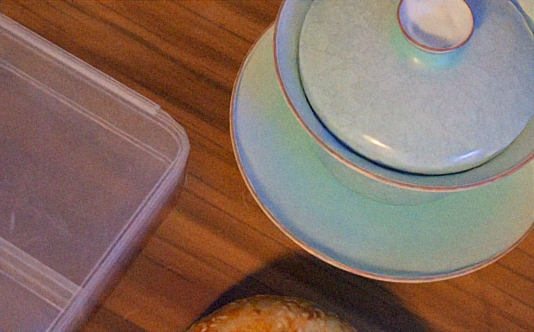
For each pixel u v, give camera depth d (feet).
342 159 1.126
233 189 1.340
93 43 1.431
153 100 1.395
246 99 1.342
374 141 1.141
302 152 1.334
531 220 1.291
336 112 1.154
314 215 1.282
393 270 1.240
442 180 1.147
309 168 1.323
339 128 1.152
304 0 1.254
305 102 1.186
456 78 1.167
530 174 1.342
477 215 1.313
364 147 1.144
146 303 1.246
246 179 1.268
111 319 1.230
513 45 1.214
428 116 1.145
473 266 1.244
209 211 1.319
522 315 1.297
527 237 1.355
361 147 1.147
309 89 1.175
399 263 1.253
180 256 1.283
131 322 1.231
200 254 1.287
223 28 1.471
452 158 1.143
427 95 1.153
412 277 1.227
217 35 1.463
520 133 1.183
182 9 1.480
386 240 1.279
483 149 1.154
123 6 1.470
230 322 1.135
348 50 1.177
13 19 1.436
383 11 1.204
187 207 1.319
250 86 1.354
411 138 1.139
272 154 1.319
